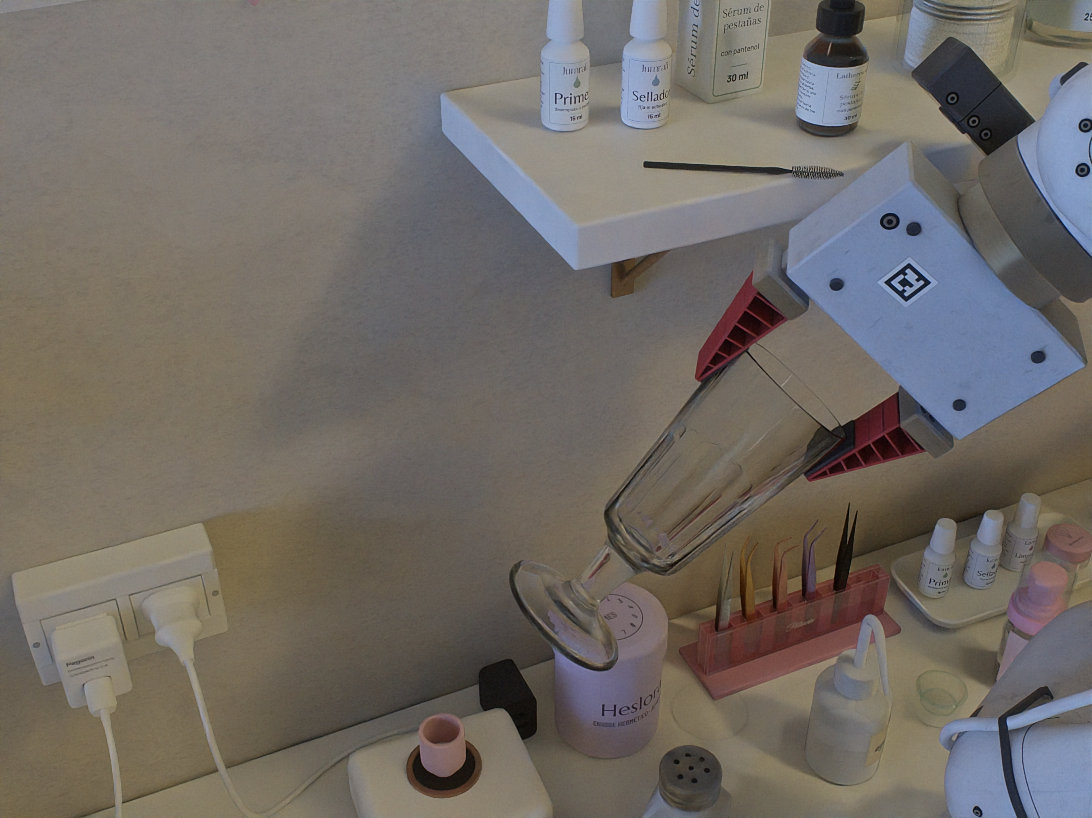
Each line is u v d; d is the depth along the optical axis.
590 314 0.861
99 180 0.675
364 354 0.803
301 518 0.851
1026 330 0.586
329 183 0.731
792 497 1.051
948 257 0.571
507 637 0.997
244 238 0.727
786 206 0.642
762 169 0.636
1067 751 0.562
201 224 0.712
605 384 0.900
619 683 0.898
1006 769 0.584
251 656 0.897
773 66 0.758
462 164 0.760
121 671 0.781
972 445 1.115
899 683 1.005
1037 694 0.614
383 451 0.849
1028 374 0.600
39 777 0.875
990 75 0.610
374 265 0.772
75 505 0.774
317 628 0.909
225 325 0.751
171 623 0.776
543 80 0.670
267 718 0.936
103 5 0.630
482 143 0.682
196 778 0.938
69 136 0.657
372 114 0.720
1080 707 0.616
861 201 0.578
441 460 0.874
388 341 0.805
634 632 0.902
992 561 1.065
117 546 0.798
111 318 0.719
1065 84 0.497
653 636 0.900
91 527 0.787
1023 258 0.554
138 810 0.910
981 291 0.578
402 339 0.808
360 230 0.755
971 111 0.617
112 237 0.695
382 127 0.726
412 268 0.784
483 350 0.840
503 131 0.682
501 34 0.726
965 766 0.612
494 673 0.956
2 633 0.801
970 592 1.082
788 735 0.964
